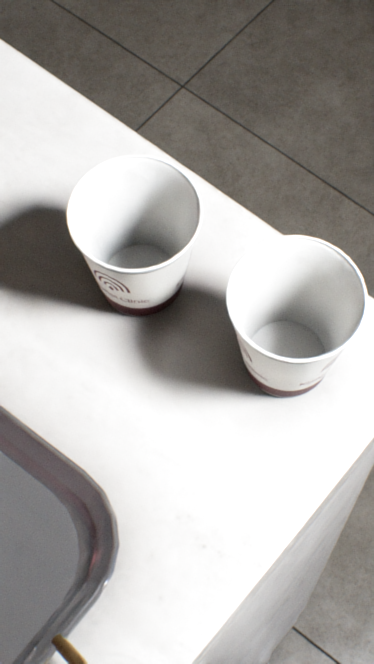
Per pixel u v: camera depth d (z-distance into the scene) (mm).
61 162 701
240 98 1834
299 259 597
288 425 623
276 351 638
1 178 694
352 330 570
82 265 667
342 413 627
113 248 660
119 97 1832
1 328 647
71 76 1850
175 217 632
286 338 642
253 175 1766
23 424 597
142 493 604
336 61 1874
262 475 610
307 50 1884
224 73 1858
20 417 622
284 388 608
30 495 599
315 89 1846
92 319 651
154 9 1920
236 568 586
